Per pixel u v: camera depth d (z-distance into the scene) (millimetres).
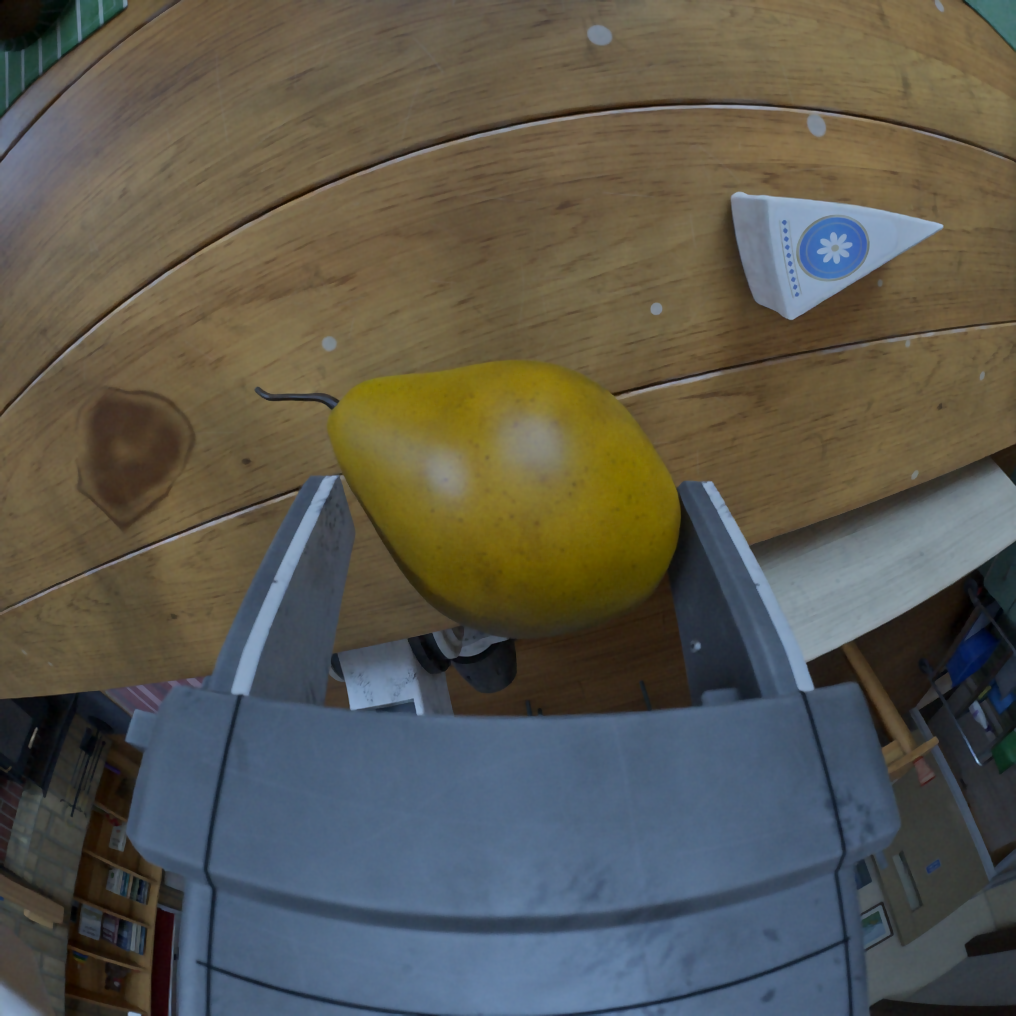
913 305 209
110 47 76
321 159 150
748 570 82
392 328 202
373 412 93
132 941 1285
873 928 1901
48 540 238
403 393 93
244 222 161
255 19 97
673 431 252
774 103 143
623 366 226
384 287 190
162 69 98
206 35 94
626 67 136
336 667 568
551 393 84
